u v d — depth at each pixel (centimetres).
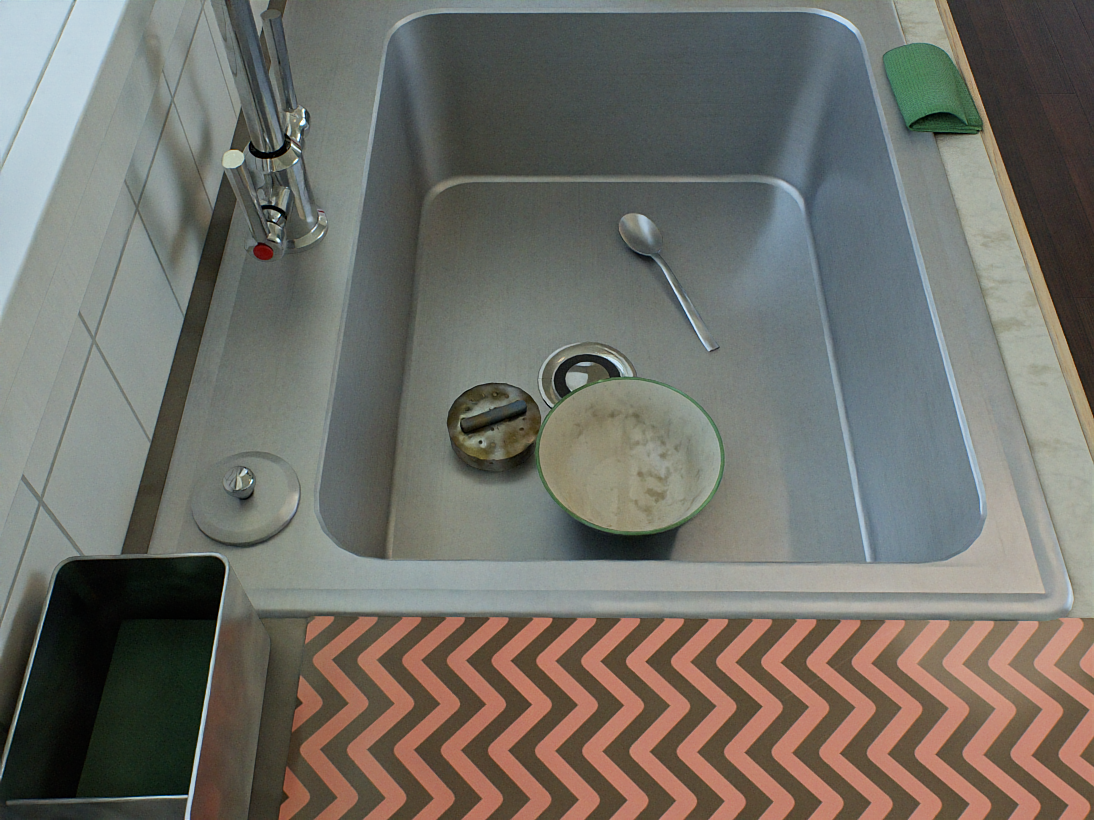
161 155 72.7
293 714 60.1
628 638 62.4
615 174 112.5
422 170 109.2
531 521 88.9
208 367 74.1
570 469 89.1
